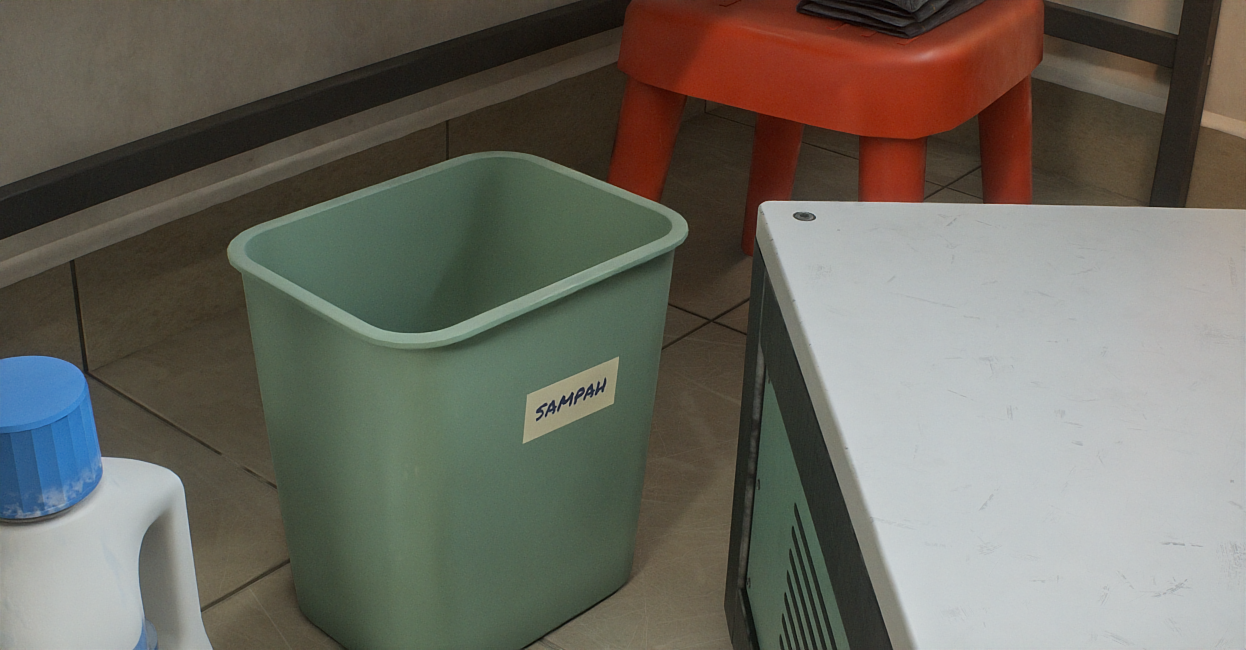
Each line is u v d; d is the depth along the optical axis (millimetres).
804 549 654
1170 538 515
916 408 586
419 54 1286
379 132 1360
